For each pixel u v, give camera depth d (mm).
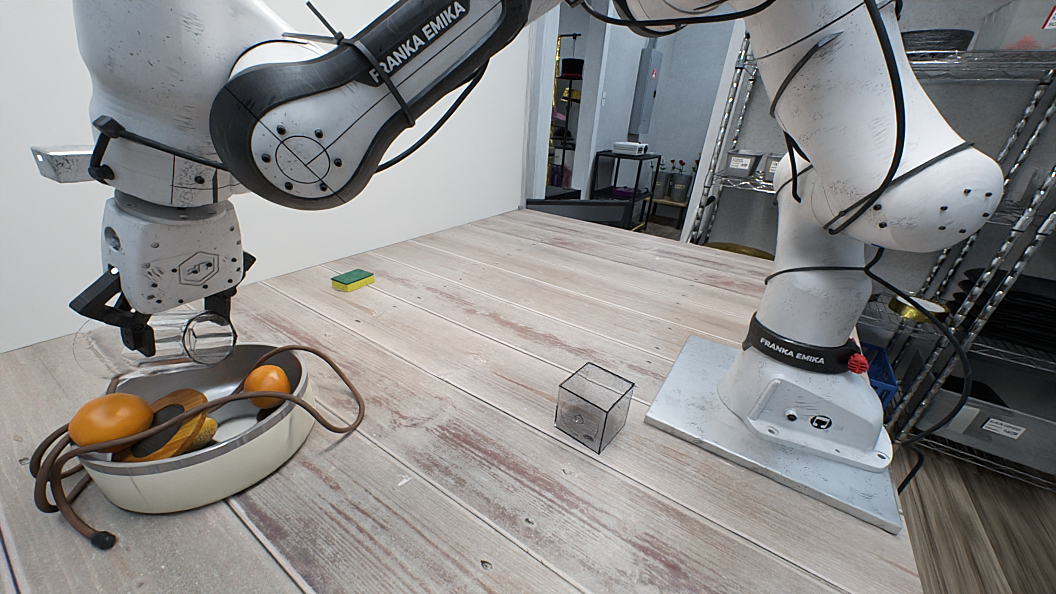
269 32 292
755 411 547
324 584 358
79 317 692
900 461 1535
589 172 3562
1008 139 1345
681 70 4515
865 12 340
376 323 784
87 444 374
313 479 456
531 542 404
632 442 537
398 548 391
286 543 389
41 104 589
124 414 392
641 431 557
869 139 372
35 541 377
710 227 1977
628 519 433
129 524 396
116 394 400
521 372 665
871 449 509
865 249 1697
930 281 1583
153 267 337
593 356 722
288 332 735
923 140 354
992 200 340
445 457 495
